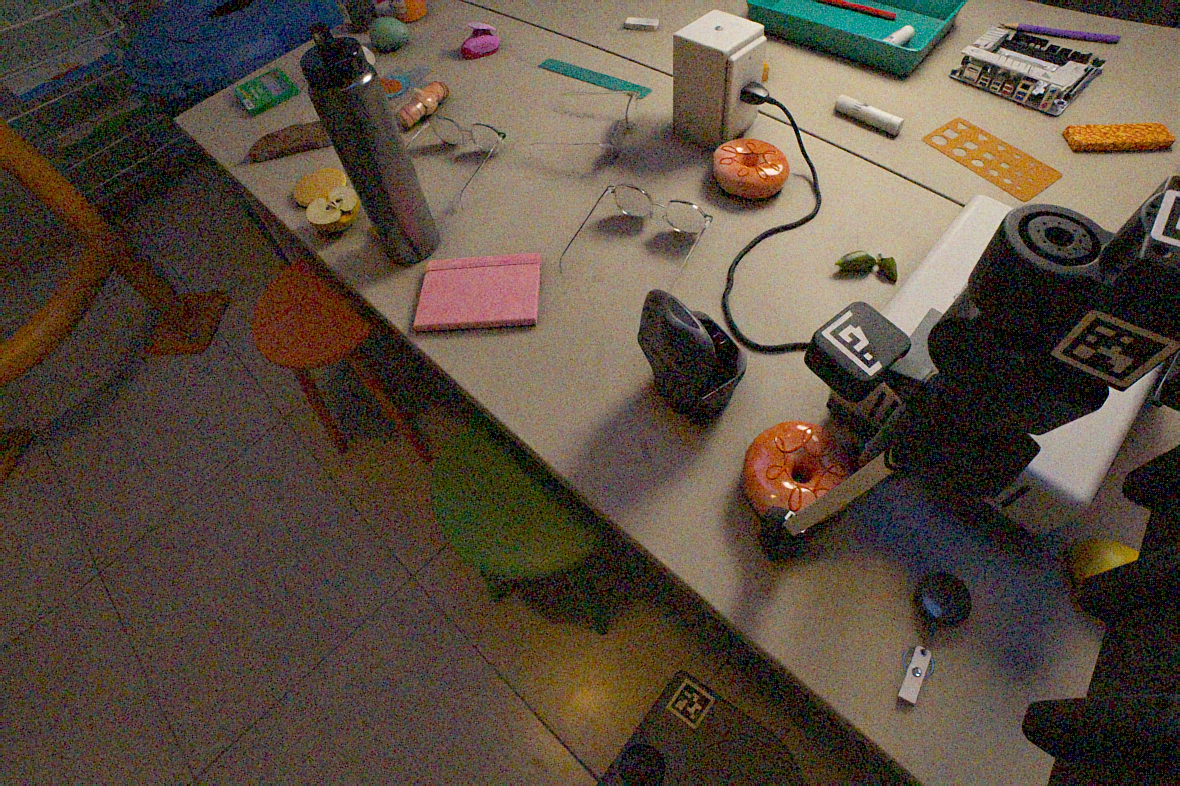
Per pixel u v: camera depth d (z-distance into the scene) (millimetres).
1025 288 221
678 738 924
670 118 853
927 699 429
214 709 1160
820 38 904
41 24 1738
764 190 717
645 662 1141
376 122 583
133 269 1522
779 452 517
